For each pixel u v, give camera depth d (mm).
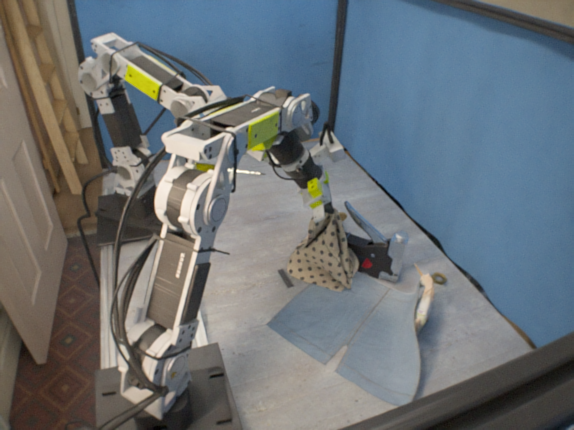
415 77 1032
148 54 1171
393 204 1199
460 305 881
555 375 109
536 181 732
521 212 780
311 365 754
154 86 809
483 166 853
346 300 886
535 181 735
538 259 752
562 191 677
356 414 674
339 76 1406
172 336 547
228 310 858
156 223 1037
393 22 1063
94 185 2656
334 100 1444
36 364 1549
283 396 700
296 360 762
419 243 1055
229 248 1020
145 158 983
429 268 978
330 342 794
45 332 1609
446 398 100
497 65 771
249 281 930
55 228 1979
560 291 718
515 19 678
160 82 816
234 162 538
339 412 677
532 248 759
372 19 1161
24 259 1548
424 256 1013
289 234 1072
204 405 644
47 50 2370
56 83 2501
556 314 732
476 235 916
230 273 949
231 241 1043
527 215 762
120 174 980
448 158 968
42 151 2516
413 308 773
